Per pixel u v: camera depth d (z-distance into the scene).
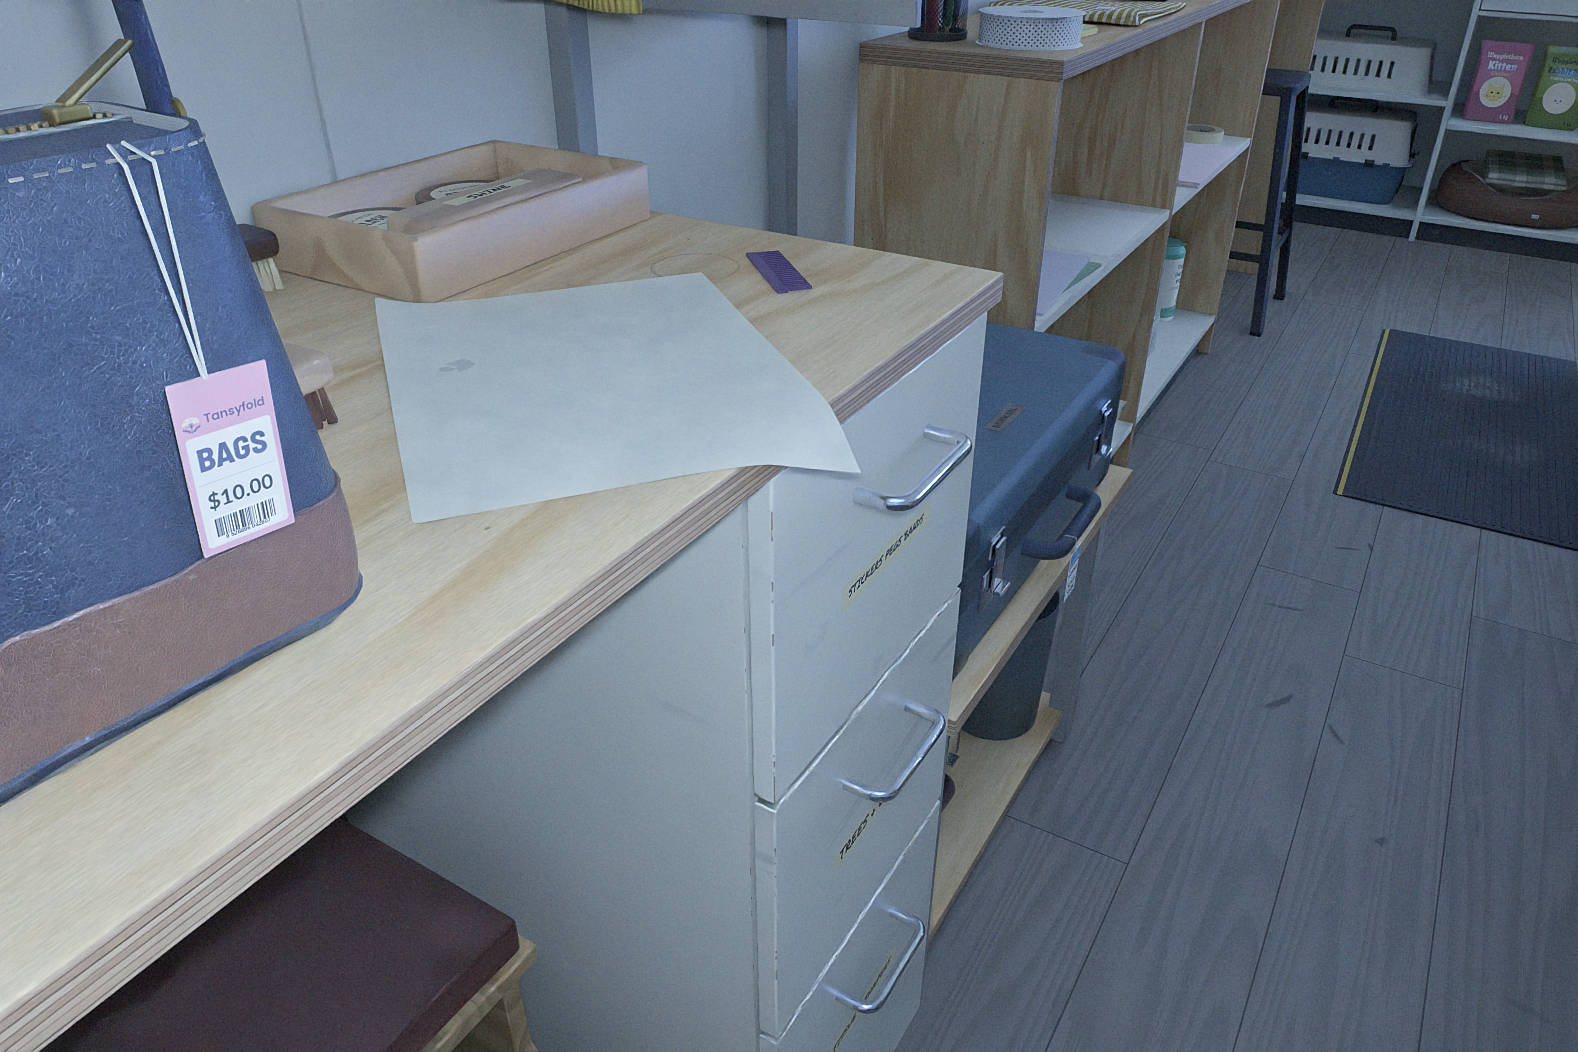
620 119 1.130
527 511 0.487
